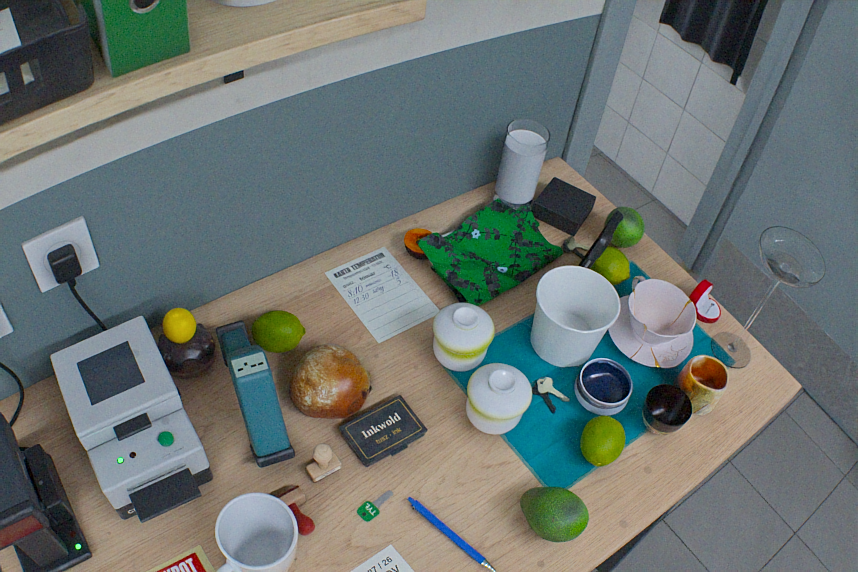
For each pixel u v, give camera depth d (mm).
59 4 483
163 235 862
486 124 1116
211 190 865
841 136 1704
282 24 499
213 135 807
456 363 942
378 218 1118
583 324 1044
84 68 412
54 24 477
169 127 757
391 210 1124
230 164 856
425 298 1053
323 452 816
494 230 1130
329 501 836
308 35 506
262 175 903
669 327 1045
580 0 1033
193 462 769
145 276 889
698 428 962
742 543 1800
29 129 406
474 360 943
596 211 1221
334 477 857
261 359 793
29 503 593
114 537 759
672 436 950
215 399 903
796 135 1830
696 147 2405
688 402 929
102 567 732
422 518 837
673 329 1037
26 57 375
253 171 888
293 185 952
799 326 2085
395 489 857
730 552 1780
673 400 951
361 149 985
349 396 886
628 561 1744
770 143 1918
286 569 728
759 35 1986
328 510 828
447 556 809
